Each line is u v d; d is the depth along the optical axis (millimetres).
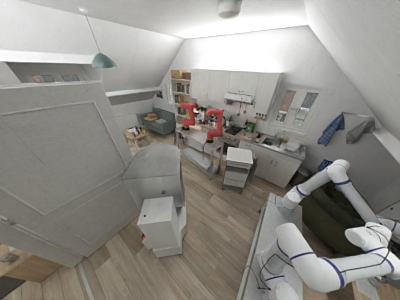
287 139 2582
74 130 1083
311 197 1832
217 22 1782
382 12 393
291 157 2196
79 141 1137
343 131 2052
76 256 1555
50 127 966
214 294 1416
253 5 1259
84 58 2113
